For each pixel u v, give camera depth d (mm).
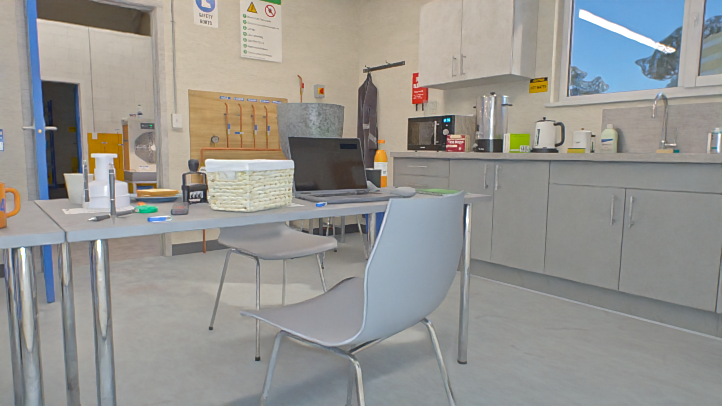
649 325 2468
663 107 2856
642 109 2946
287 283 3184
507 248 3104
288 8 4470
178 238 4003
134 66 8490
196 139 4005
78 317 2495
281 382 1815
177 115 3869
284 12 4446
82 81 7990
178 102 3899
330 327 1186
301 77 4631
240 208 1292
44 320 2446
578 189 2711
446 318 2540
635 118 2981
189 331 2318
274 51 4402
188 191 1462
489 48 3405
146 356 2032
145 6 3685
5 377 1831
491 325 2444
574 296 2836
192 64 3943
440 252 1135
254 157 4367
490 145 3274
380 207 1524
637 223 2477
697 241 2273
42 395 1016
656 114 2888
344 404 1662
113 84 8300
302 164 1727
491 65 3401
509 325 2447
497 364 1991
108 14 11271
